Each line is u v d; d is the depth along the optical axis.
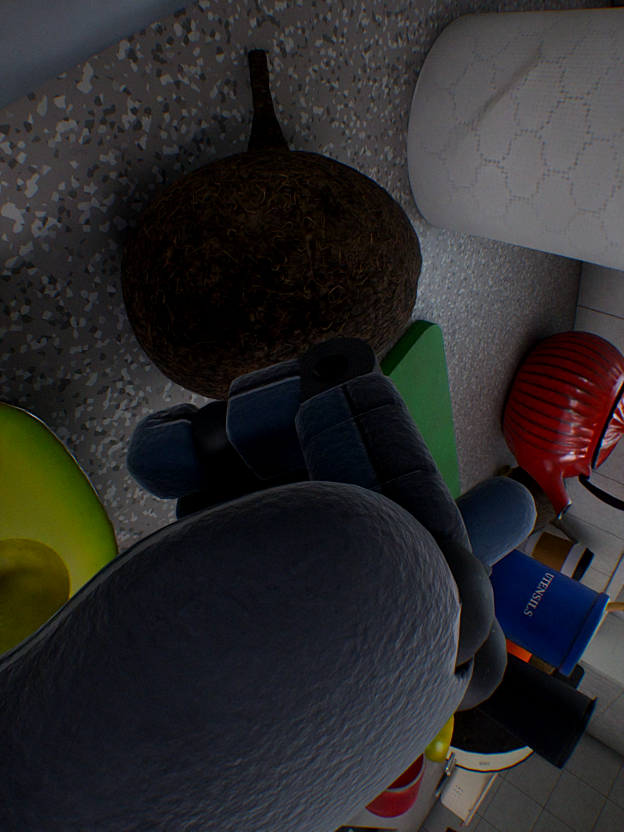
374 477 0.075
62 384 0.167
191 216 0.123
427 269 0.313
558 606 0.675
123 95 0.145
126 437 0.195
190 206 0.124
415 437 0.079
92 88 0.138
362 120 0.224
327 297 0.127
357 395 0.087
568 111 0.201
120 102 0.146
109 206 0.156
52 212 0.144
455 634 0.059
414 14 0.221
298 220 0.121
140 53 0.144
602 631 1.389
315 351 0.101
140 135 0.154
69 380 0.169
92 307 0.165
